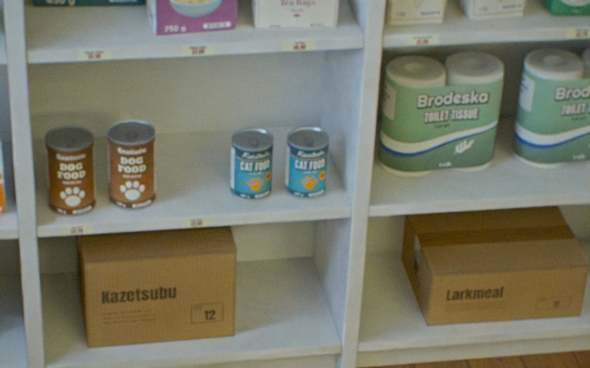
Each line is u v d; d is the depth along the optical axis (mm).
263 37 2711
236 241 3291
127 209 2885
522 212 3275
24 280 2890
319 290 3244
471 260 3127
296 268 3304
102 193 2932
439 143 2984
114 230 2865
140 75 3040
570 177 3034
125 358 3041
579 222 3408
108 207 2894
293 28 2736
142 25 2733
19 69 2651
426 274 3129
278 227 3289
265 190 2925
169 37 2699
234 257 3001
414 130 2954
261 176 2901
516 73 3173
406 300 3226
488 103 2956
